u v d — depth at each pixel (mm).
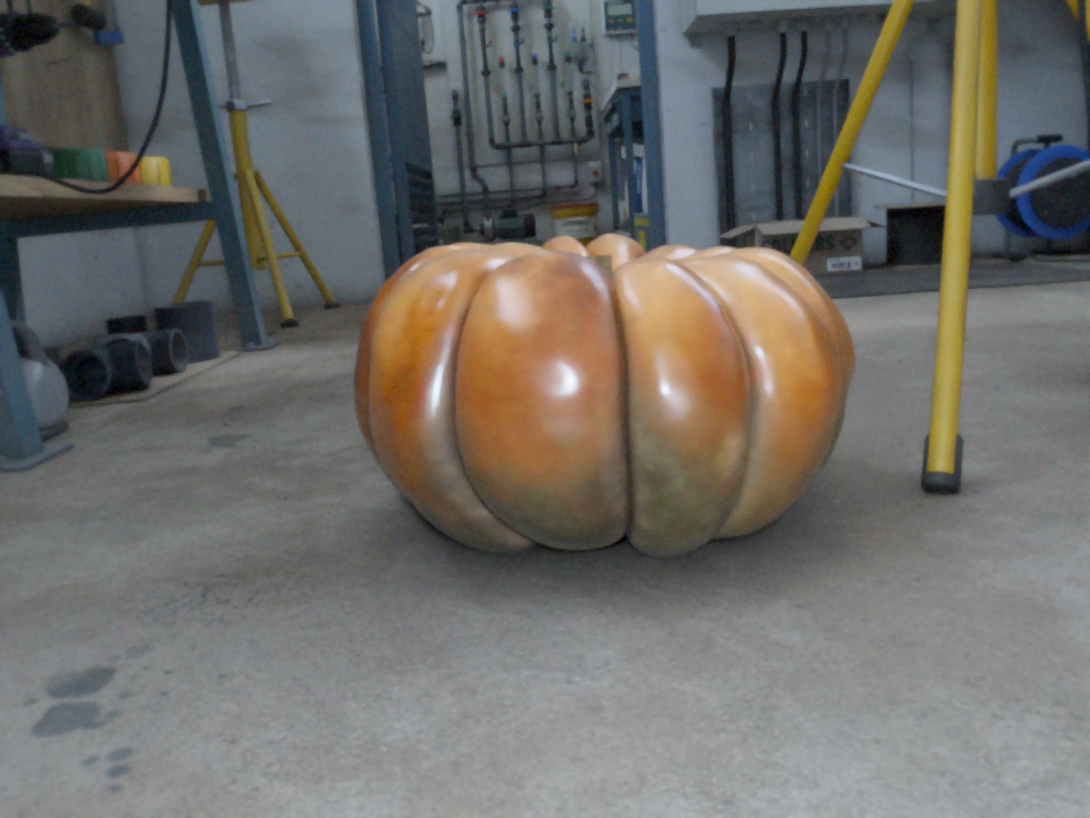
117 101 2601
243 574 600
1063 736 351
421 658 465
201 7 2612
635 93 4413
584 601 518
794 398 514
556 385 484
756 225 2462
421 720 406
